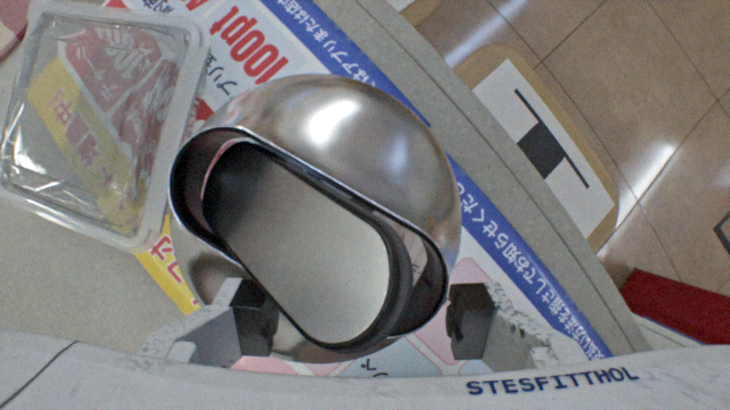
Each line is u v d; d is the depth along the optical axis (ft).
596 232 1.574
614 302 0.977
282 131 0.378
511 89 1.517
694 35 3.623
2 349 0.195
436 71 0.920
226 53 0.891
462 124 0.930
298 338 0.417
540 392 0.189
